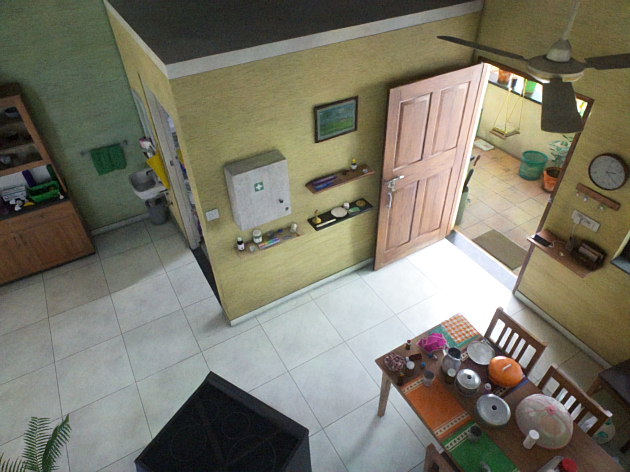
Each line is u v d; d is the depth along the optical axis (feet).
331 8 11.348
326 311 14.322
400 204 14.188
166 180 14.836
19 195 14.762
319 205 12.928
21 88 13.515
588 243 11.498
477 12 11.849
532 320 13.844
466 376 9.318
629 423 11.300
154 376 12.673
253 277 13.221
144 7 11.903
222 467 7.894
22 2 12.382
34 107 13.979
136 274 15.823
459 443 8.597
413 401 9.278
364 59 10.828
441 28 11.523
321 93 10.743
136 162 16.728
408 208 14.537
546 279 13.242
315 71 10.309
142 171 16.220
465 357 10.044
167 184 14.921
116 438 11.337
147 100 12.897
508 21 11.344
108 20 13.679
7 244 14.635
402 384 9.590
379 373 12.566
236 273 12.752
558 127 4.693
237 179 10.225
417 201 14.558
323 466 10.691
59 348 13.488
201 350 13.304
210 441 8.252
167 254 16.586
